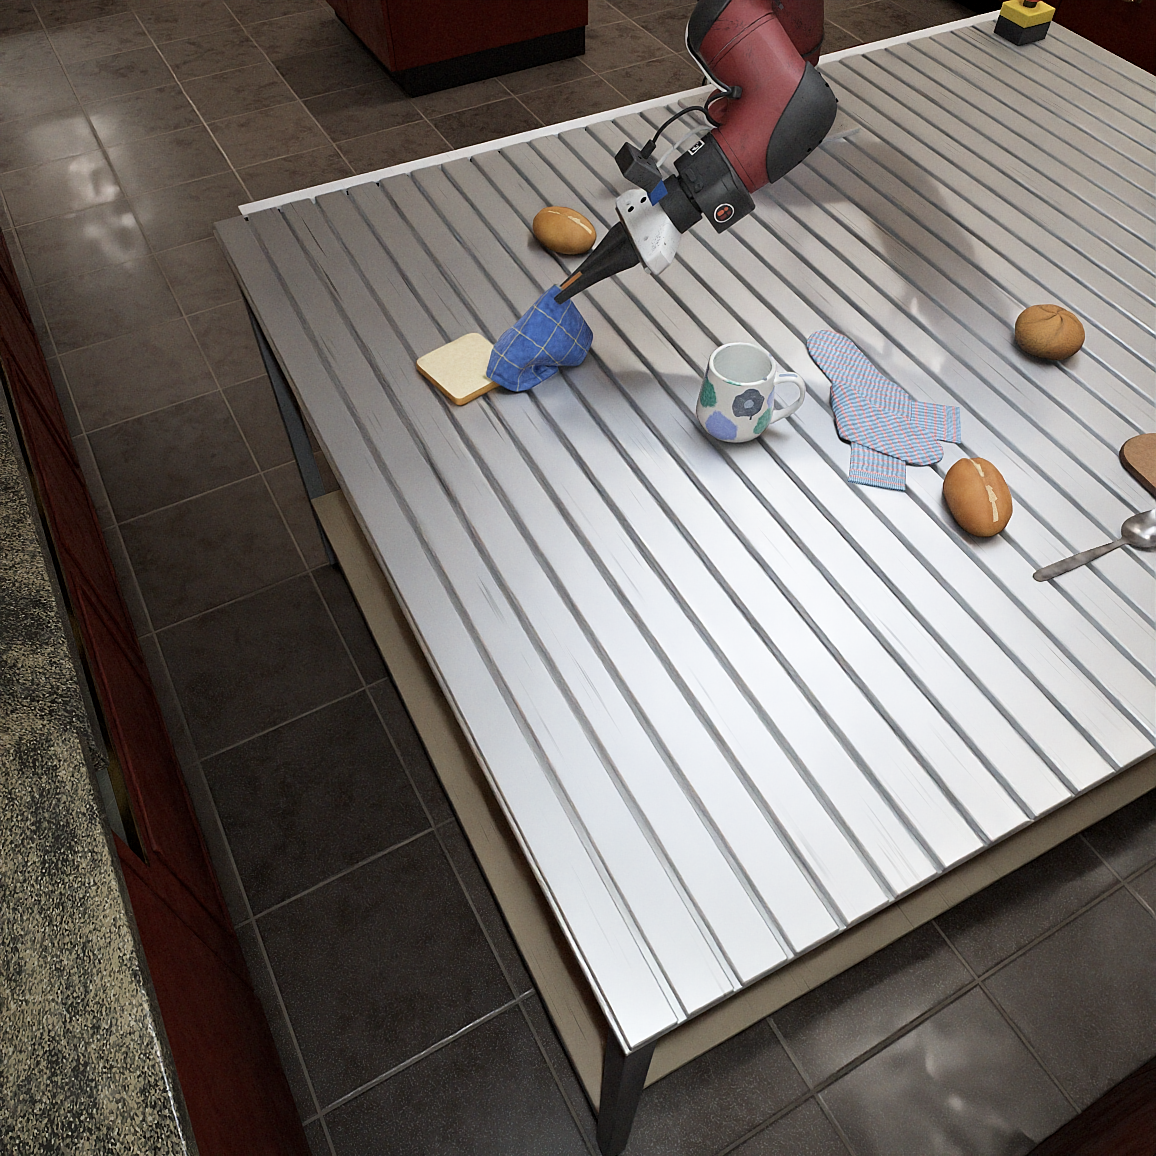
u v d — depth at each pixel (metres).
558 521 1.085
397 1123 1.432
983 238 1.424
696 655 0.976
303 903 1.632
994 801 0.879
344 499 1.886
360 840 1.700
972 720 0.930
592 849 0.864
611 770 0.911
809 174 1.530
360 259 1.389
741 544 1.065
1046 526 1.090
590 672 0.963
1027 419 1.196
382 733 1.829
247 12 3.751
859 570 1.043
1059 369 1.255
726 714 0.934
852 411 1.169
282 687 1.891
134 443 2.303
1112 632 0.993
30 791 0.785
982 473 1.072
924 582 1.033
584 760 0.904
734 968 0.791
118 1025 0.677
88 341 2.535
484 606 1.013
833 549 1.060
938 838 0.858
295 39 3.609
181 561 2.083
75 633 1.289
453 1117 1.437
